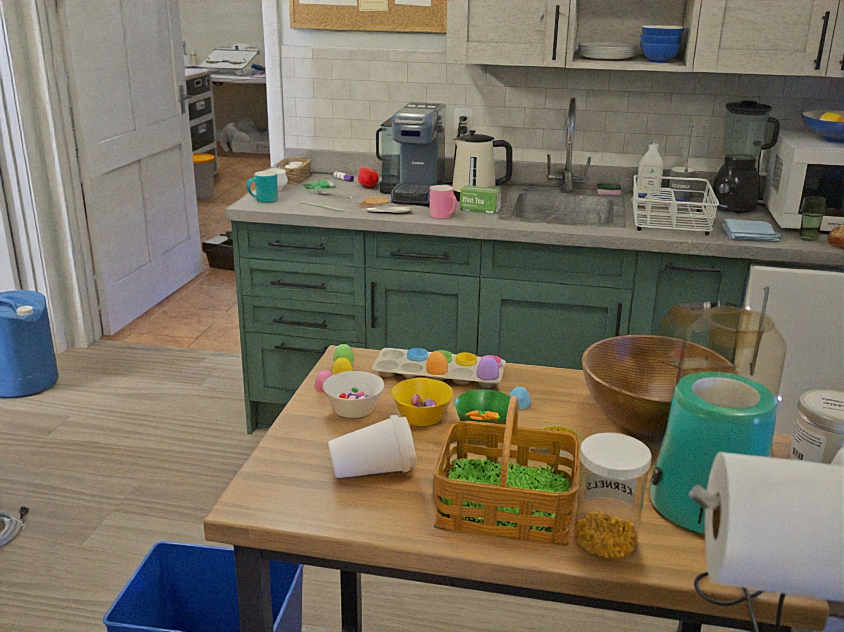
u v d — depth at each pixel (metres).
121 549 2.614
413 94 3.217
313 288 2.921
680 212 2.913
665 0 2.902
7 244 3.676
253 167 7.456
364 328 2.985
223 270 4.974
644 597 1.110
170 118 4.427
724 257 2.639
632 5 2.929
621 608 1.172
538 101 3.134
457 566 1.152
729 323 2.715
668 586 1.098
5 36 3.369
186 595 2.035
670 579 1.109
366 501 1.260
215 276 4.878
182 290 4.664
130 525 2.725
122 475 2.989
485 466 1.302
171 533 2.690
